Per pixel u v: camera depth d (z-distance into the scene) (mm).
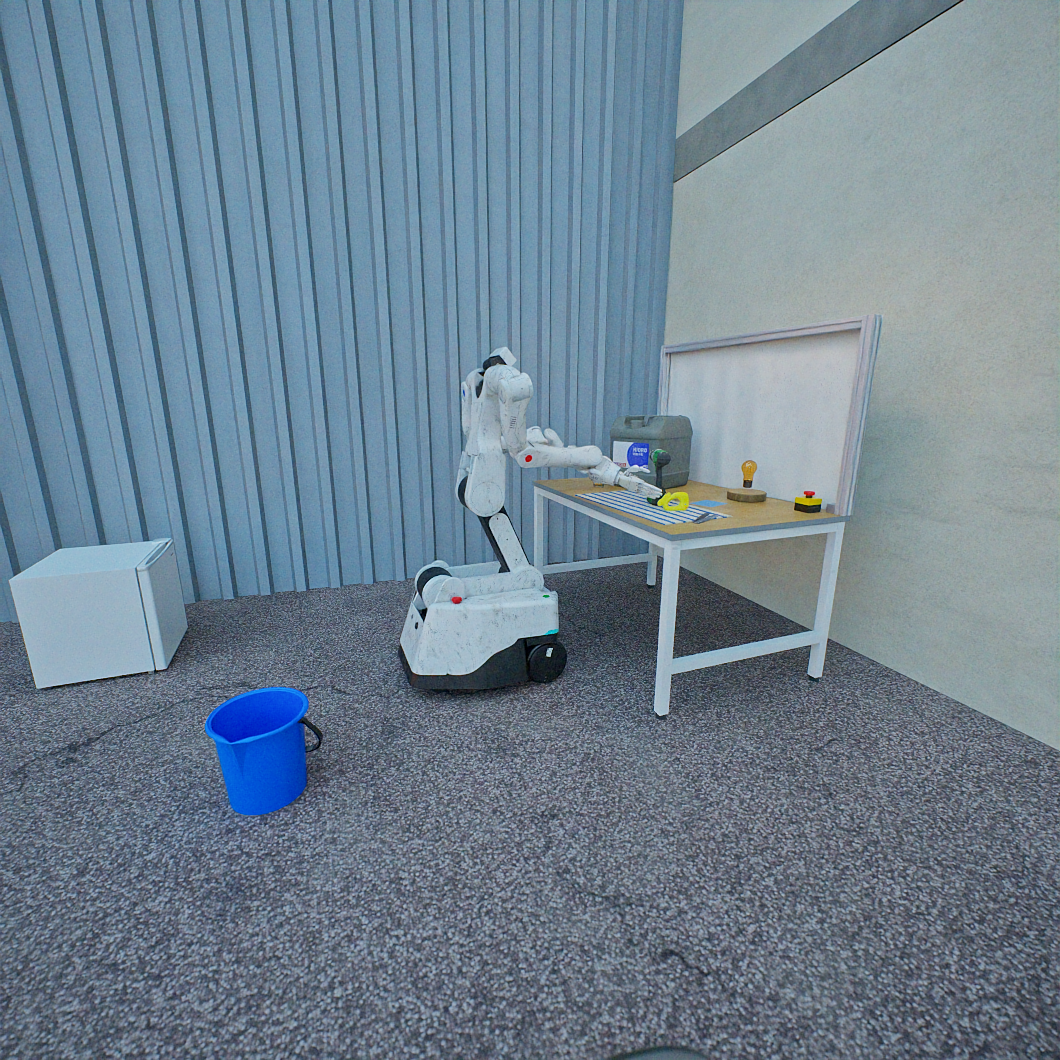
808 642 2152
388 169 2936
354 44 2756
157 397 2811
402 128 2899
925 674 2196
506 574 2209
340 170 2838
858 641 2476
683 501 2116
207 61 2583
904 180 2112
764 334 2324
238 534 3123
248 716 1662
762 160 2771
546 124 3114
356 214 2937
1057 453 1733
